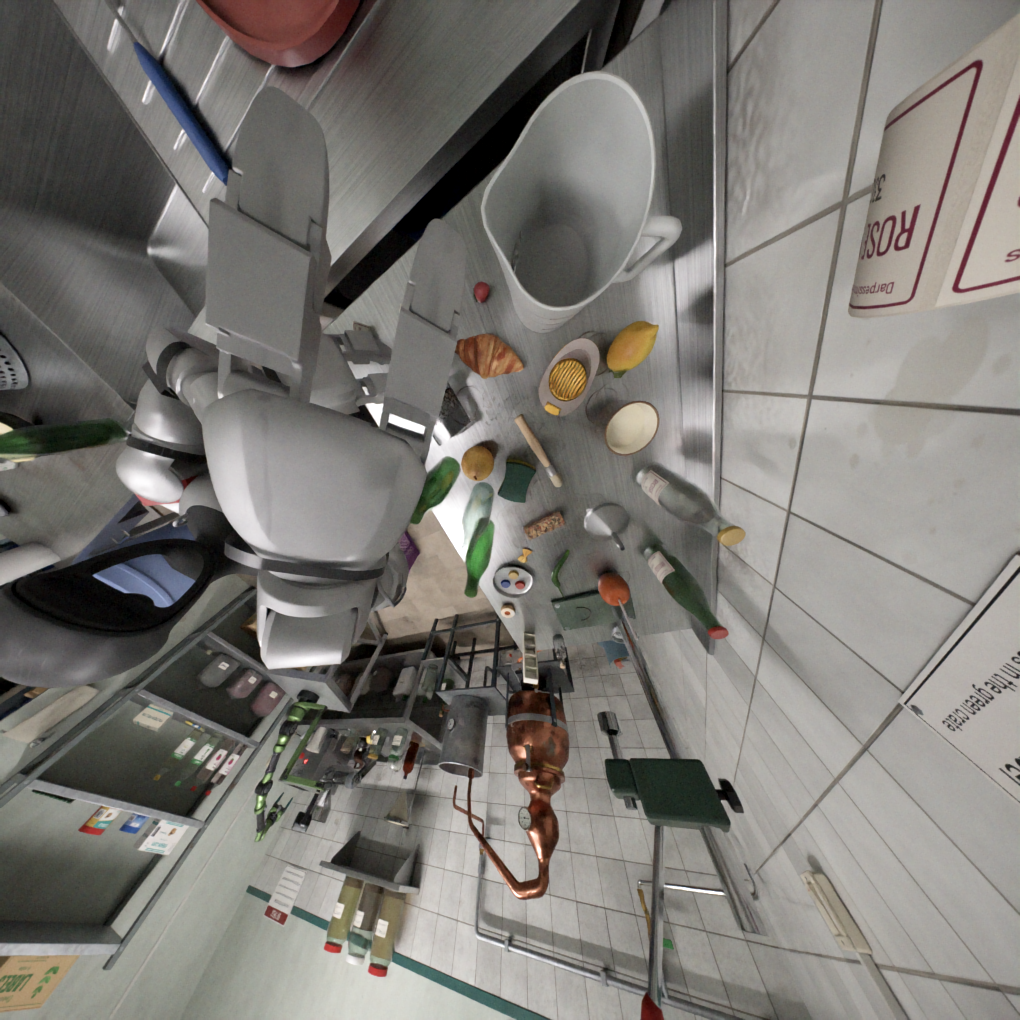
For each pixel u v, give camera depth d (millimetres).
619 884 1165
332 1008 1255
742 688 553
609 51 325
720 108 215
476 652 2258
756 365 276
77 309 507
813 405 233
